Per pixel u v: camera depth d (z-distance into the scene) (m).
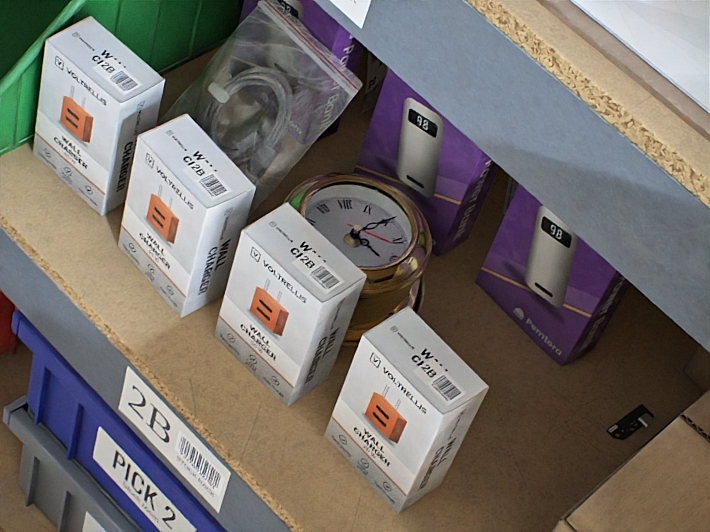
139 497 1.298
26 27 1.280
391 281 1.135
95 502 1.335
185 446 1.131
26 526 1.443
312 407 1.128
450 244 1.228
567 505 1.124
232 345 1.134
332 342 1.099
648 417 1.178
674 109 0.715
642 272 0.748
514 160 0.774
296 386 1.107
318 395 1.135
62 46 1.125
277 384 1.117
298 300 1.054
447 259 1.233
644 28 0.738
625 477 0.975
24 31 1.277
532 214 1.146
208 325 1.151
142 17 1.211
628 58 0.726
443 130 1.159
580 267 1.131
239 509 1.118
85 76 1.114
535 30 0.729
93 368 1.176
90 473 1.483
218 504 1.135
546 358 1.196
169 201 1.094
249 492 1.097
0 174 1.192
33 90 1.177
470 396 1.021
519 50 0.740
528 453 1.143
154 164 1.089
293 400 1.122
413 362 1.027
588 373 1.196
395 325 1.041
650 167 0.716
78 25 1.140
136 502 1.306
